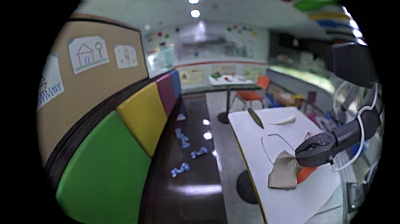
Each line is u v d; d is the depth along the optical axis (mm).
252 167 267
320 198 100
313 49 2241
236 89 2987
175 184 484
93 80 180
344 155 131
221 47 3898
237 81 1173
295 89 2553
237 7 1739
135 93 443
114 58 274
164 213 324
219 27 3246
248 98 1395
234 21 2980
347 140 65
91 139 149
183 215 329
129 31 313
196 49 3862
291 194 160
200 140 794
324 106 1462
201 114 1130
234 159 1053
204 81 2686
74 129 103
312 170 166
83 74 123
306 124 393
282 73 3022
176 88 1293
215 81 1209
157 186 460
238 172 909
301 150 181
